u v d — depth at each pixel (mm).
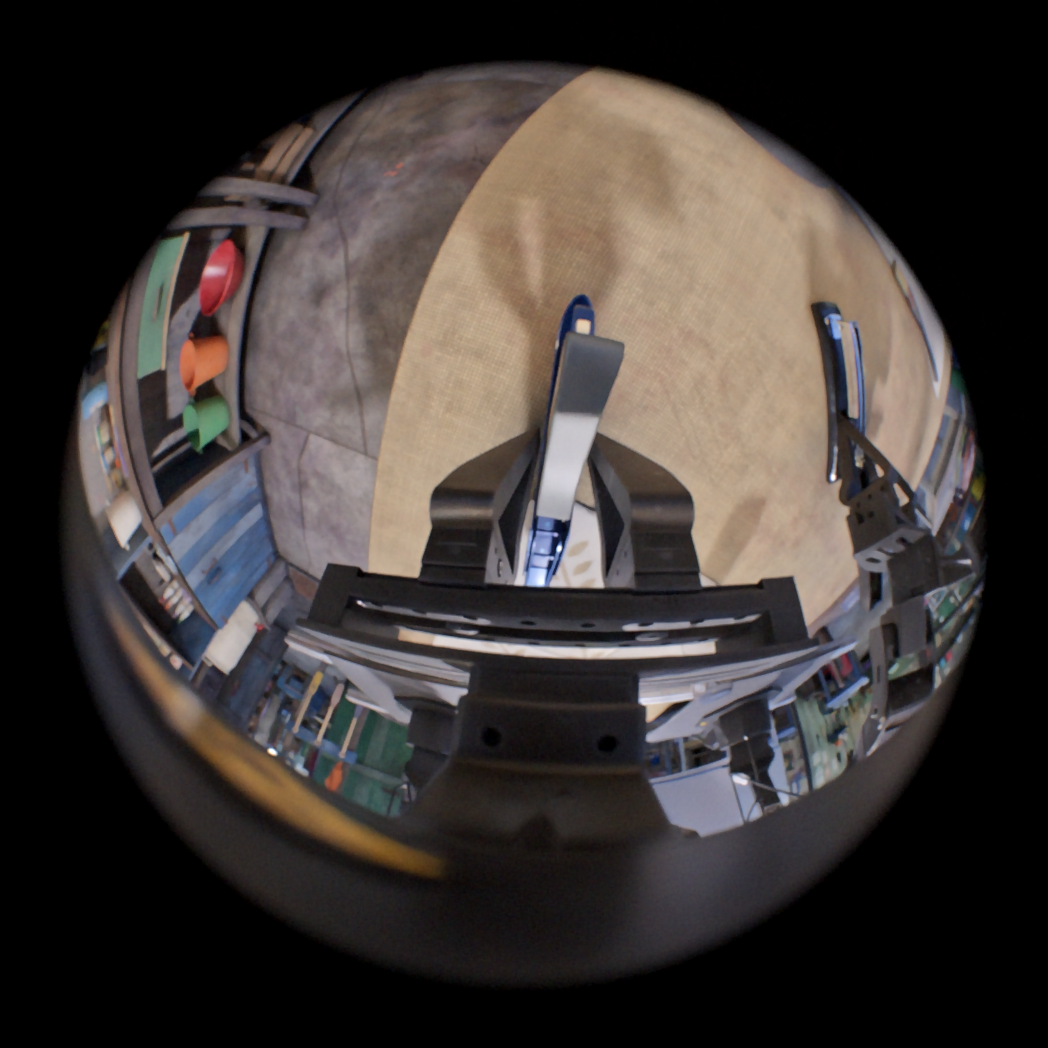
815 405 123
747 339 115
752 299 97
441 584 72
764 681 320
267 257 460
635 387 150
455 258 112
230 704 1450
